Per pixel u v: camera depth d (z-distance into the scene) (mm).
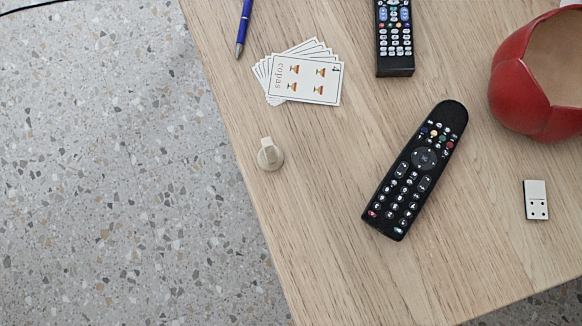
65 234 1332
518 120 566
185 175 1377
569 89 635
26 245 1324
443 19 667
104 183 1368
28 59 1454
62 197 1357
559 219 603
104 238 1331
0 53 1457
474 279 584
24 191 1359
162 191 1365
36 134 1399
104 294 1296
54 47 1465
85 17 1490
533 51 640
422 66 650
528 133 585
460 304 577
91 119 1413
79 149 1390
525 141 627
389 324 570
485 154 622
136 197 1360
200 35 655
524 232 598
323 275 582
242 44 644
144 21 1491
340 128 627
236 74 643
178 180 1373
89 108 1421
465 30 663
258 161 606
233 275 1313
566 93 634
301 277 581
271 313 1291
